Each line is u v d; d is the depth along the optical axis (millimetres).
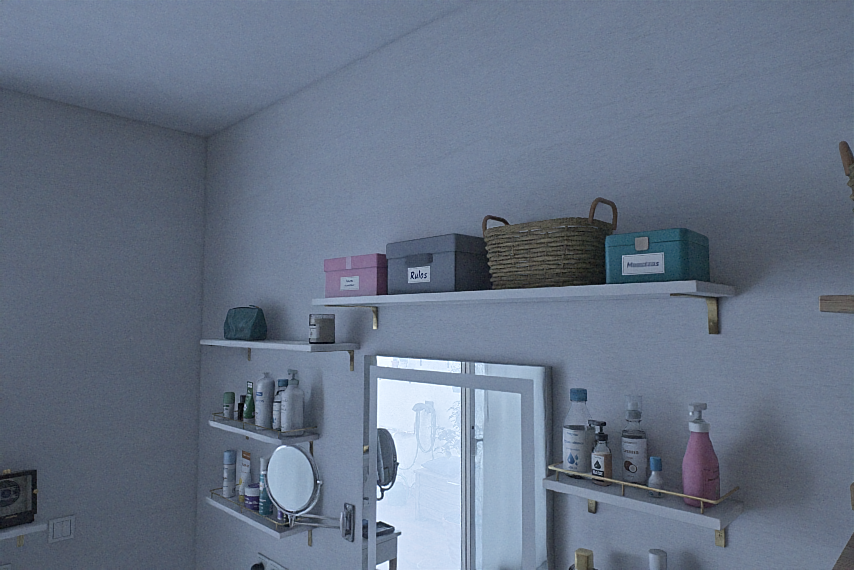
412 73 1606
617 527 1117
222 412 2118
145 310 2320
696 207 1042
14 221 2015
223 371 2322
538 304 1272
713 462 938
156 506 2316
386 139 1671
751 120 985
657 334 1081
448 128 1496
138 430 2280
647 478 1081
